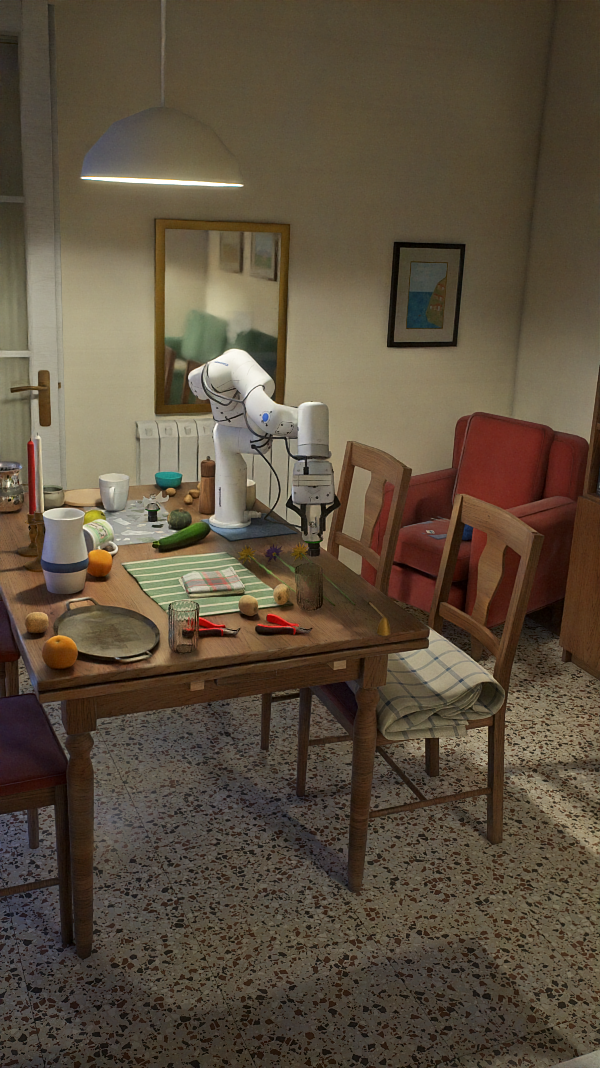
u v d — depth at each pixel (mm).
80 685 2063
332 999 2257
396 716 2518
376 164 4148
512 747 3373
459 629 4323
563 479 4153
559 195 4322
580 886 2681
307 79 3938
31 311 3640
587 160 4142
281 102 3924
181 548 2833
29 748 2338
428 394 4556
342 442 4454
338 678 2405
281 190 4023
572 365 4328
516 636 2656
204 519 3095
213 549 2836
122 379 3990
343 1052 2116
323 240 4152
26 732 2416
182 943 2408
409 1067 2086
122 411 4027
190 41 3729
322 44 3922
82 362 3910
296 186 4043
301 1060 2091
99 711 2184
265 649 2206
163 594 2483
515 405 4730
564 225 4306
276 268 4082
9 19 3352
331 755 3273
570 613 3943
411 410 4545
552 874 2725
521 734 3461
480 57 4192
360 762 2493
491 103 4271
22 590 2477
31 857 2698
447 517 4509
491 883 2677
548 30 4277
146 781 3078
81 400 3950
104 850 2741
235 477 2990
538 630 4350
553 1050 2145
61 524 2411
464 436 4479
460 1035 2174
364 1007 2239
